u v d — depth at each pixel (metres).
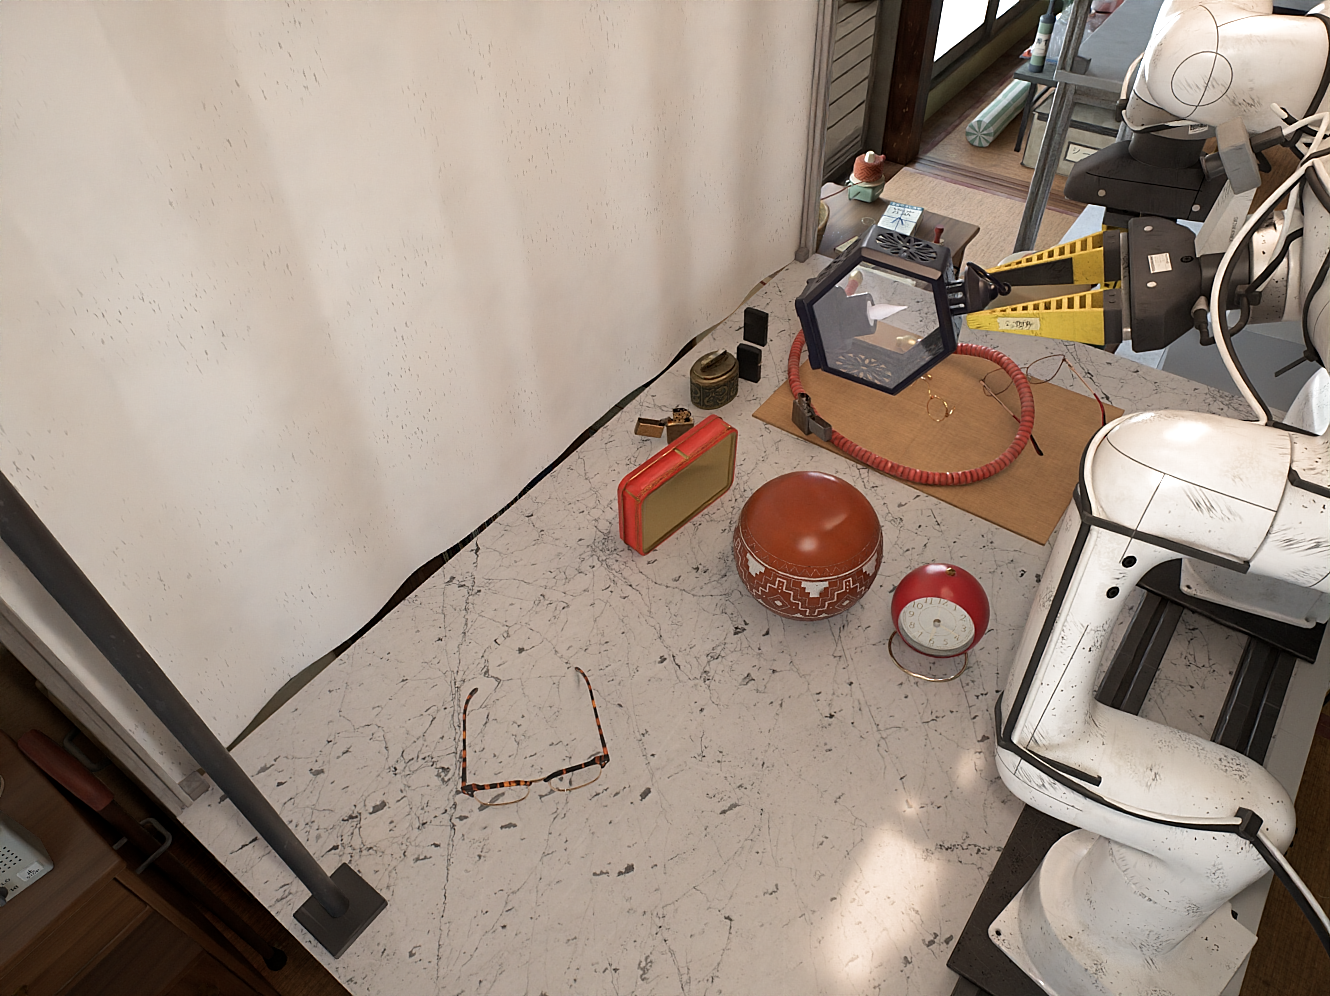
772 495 0.978
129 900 1.179
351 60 0.741
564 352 1.150
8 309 0.615
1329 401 0.789
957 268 2.561
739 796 0.887
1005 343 1.366
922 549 1.095
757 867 0.839
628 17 0.982
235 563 0.870
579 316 1.144
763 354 1.370
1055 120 2.016
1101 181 0.769
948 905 0.809
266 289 0.768
